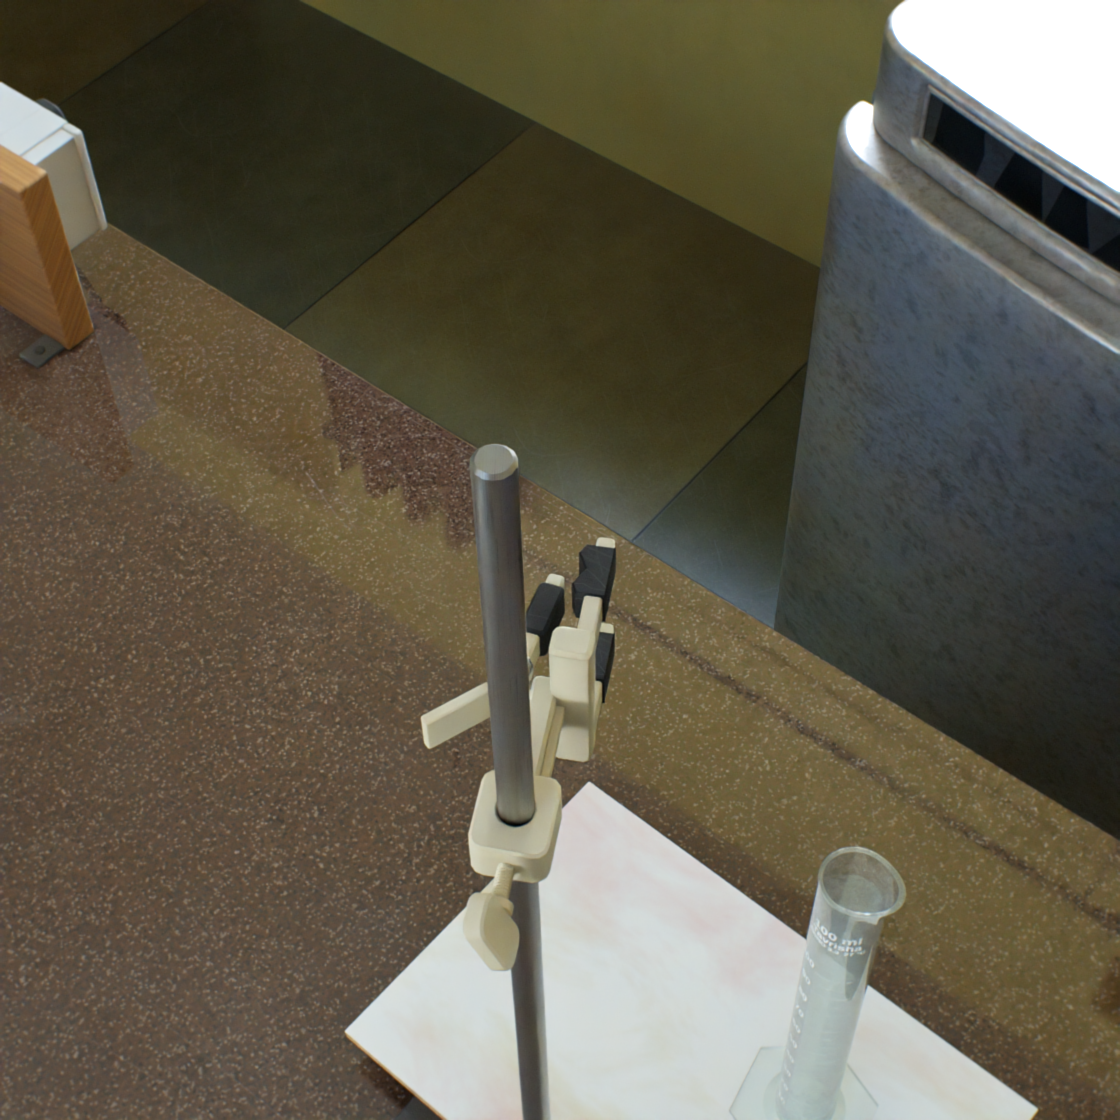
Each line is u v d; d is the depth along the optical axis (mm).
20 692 1178
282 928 1077
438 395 2533
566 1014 1011
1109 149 1354
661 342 2584
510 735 561
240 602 1216
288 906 1085
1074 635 1599
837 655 1933
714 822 1113
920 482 1645
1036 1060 1021
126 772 1141
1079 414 1434
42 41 3008
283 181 2797
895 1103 978
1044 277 1407
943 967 1055
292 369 1339
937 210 1453
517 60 2801
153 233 2735
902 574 1748
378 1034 1007
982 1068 1019
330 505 1263
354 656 1189
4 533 1255
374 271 2679
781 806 1118
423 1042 1004
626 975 1024
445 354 2579
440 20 2857
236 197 2778
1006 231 1438
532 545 1240
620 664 1182
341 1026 1041
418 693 1172
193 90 2927
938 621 1743
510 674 536
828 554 1842
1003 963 1055
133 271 1402
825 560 1853
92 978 1061
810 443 1767
